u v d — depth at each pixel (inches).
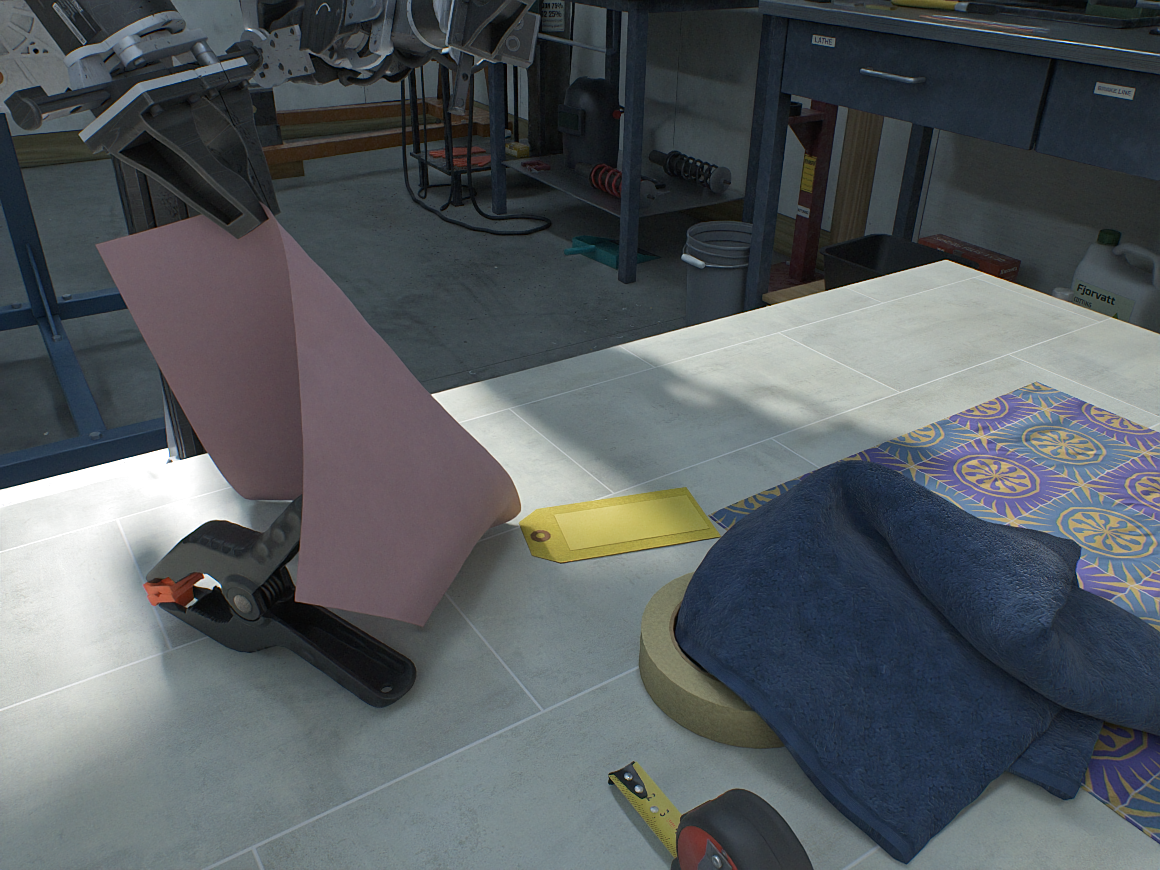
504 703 18.80
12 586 21.66
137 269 19.48
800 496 19.98
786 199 130.46
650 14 144.63
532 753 17.72
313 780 17.10
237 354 21.13
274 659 19.76
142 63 17.46
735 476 26.28
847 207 121.78
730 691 17.87
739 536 20.12
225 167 18.50
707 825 13.92
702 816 14.12
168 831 16.13
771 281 123.44
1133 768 17.62
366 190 158.96
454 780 17.16
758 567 19.09
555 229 142.39
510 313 113.84
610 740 18.03
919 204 112.37
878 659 18.13
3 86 66.69
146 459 48.04
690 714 18.07
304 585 15.87
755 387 31.06
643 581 22.21
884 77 78.05
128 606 21.13
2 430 87.56
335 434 17.40
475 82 196.94
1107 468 26.94
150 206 35.55
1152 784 17.31
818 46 84.94
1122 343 34.66
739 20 129.32
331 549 16.51
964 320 36.30
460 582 22.06
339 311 19.06
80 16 17.03
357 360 18.79
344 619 20.88
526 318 112.59
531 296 118.72
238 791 16.87
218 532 18.83
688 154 145.50
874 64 80.39
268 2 36.57
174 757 17.50
